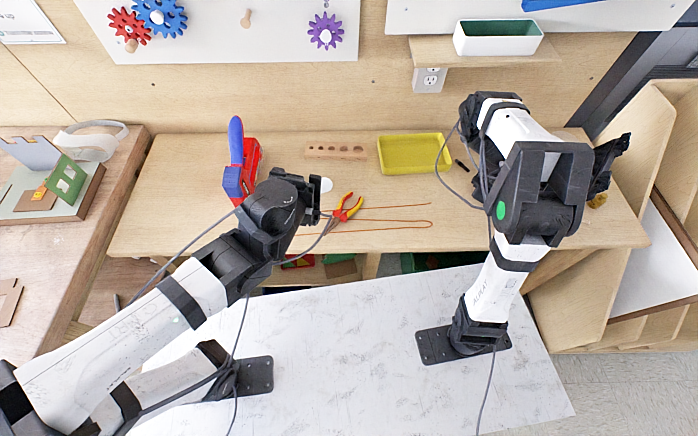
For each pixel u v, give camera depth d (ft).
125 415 1.188
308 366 2.157
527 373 2.128
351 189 2.899
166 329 1.124
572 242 2.598
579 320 3.582
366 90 2.900
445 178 2.963
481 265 2.548
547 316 4.142
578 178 1.291
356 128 3.298
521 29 2.319
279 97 2.950
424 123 3.254
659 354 4.276
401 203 2.813
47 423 0.863
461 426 1.971
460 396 2.058
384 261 5.023
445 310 2.356
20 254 2.419
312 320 2.321
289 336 2.262
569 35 2.493
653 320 3.532
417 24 2.304
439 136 3.169
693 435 3.794
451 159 2.941
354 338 2.253
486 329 1.843
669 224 2.924
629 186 2.934
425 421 1.986
